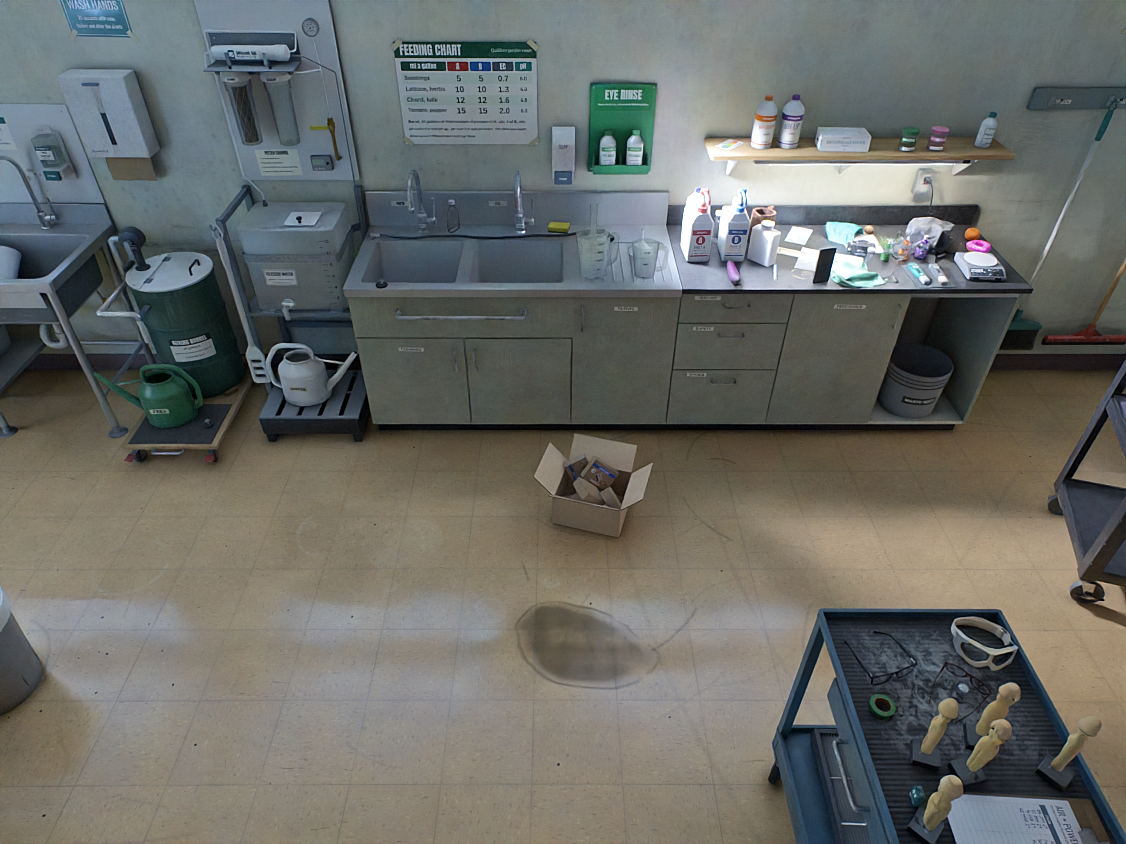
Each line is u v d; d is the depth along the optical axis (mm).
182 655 2925
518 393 3697
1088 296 4092
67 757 2617
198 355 3797
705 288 3315
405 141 3554
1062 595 3148
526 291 3315
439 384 3662
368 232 3739
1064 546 3353
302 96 3414
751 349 3534
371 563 3273
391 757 2614
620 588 3170
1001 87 3413
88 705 2766
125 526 3440
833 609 2077
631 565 3265
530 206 3740
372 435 3930
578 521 3399
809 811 2283
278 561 3282
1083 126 3523
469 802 2497
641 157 3526
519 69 3354
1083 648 2953
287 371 3733
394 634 2996
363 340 3501
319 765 2593
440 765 2592
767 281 3362
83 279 3665
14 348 4120
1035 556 3308
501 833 2423
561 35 3274
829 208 3750
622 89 3399
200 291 3652
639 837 2414
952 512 3510
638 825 2442
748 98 3439
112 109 3357
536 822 2449
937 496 3590
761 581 3200
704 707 2757
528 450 3840
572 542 3366
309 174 3641
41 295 3435
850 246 3536
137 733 2683
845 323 3444
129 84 3329
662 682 2834
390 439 3906
